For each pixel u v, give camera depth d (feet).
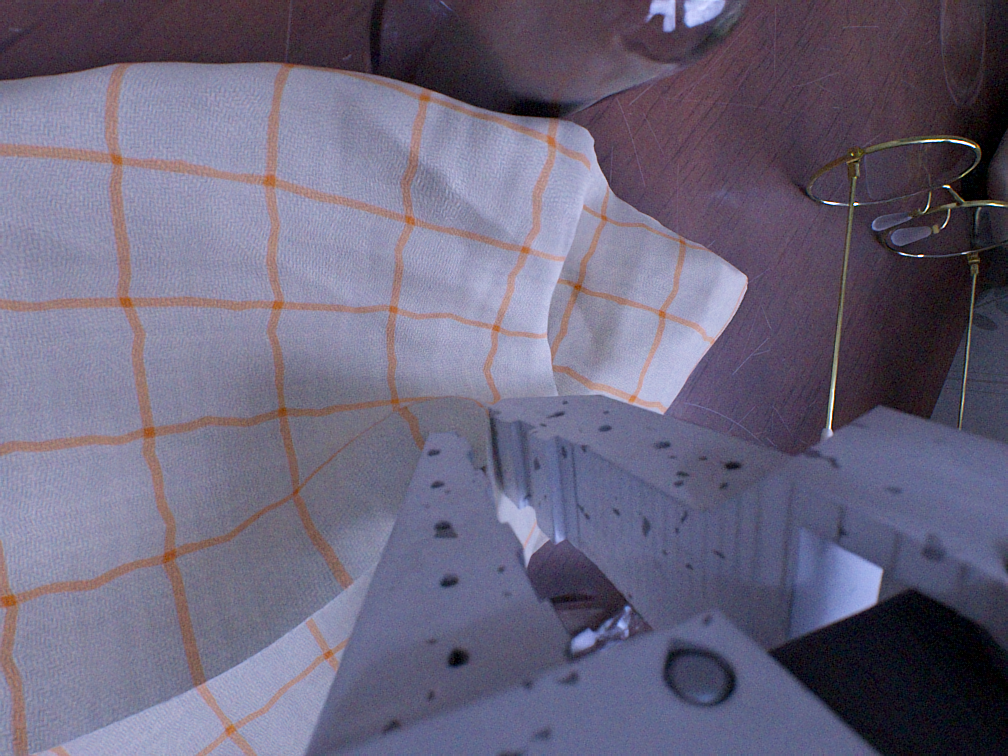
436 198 0.320
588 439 0.259
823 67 0.749
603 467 0.242
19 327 0.285
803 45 0.716
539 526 0.299
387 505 0.299
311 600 0.281
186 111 0.281
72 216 0.279
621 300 0.469
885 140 0.877
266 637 0.276
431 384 0.410
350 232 0.333
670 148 0.589
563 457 0.270
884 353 0.951
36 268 0.281
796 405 0.794
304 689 0.410
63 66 0.301
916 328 1.022
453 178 0.312
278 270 0.335
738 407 0.710
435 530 0.211
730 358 0.689
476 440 0.284
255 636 0.276
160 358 0.320
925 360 1.064
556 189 0.319
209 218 0.305
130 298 0.305
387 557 0.198
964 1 1.014
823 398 0.839
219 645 0.276
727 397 0.694
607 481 0.243
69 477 0.298
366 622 0.168
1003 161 1.005
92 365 0.303
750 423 0.730
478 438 0.285
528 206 0.323
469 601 0.171
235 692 0.382
